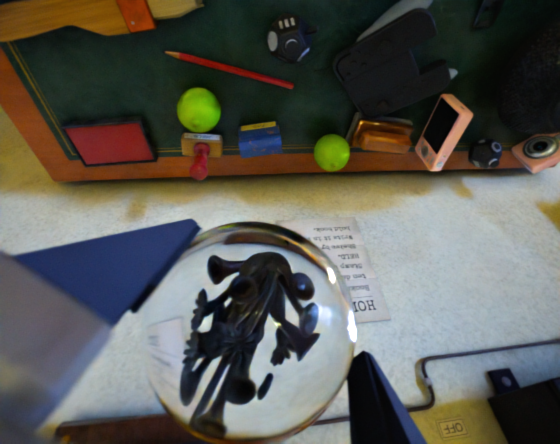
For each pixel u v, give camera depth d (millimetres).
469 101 416
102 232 415
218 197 476
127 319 331
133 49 321
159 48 324
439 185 526
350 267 393
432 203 492
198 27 312
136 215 441
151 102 370
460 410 283
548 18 338
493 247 431
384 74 339
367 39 307
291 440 262
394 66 328
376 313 350
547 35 306
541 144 459
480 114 435
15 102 349
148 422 248
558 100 313
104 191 473
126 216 439
